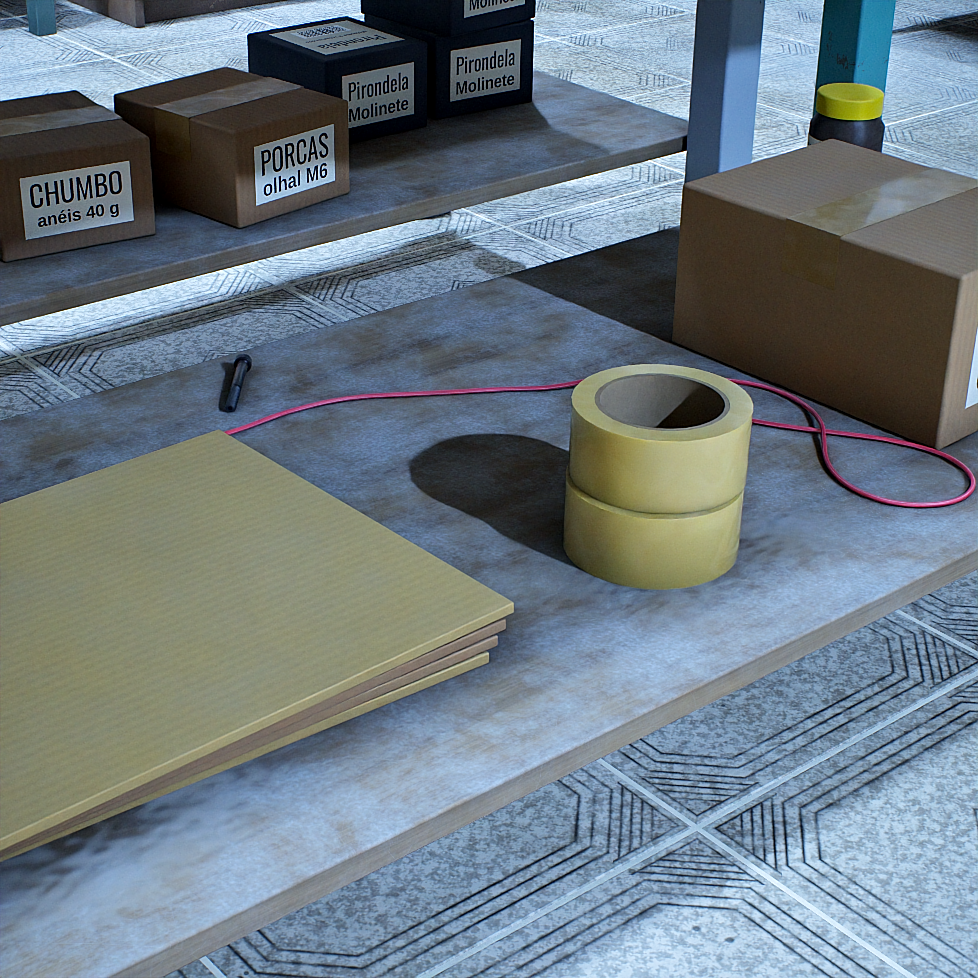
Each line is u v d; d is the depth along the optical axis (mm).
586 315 1486
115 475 1167
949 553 1153
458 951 1146
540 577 1119
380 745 964
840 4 1759
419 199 1728
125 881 866
